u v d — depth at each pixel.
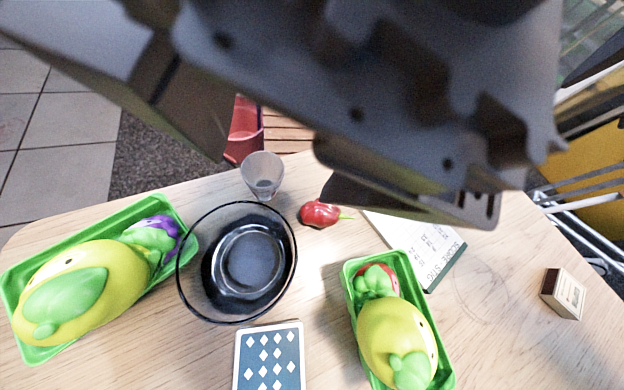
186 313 0.179
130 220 0.174
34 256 0.140
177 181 0.967
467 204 0.050
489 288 0.246
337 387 0.176
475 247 0.270
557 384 0.211
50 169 0.882
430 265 0.237
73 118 1.013
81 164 0.917
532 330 0.233
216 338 0.175
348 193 0.094
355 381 0.180
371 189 0.079
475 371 0.202
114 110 1.079
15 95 1.009
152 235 0.153
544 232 0.306
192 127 0.062
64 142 0.949
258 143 0.980
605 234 1.292
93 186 0.884
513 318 0.235
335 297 0.209
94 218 0.200
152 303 0.178
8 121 0.943
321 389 0.173
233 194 0.239
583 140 1.305
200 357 0.168
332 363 0.183
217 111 0.077
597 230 1.320
